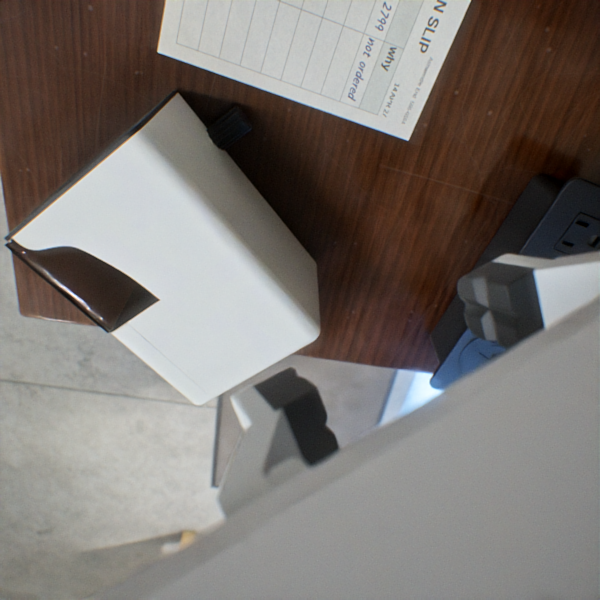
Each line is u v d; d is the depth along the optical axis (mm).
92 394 1385
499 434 56
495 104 271
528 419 56
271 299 242
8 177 291
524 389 61
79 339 1282
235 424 1445
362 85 265
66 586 1918
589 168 291
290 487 60
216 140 263
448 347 324
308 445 98
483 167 290
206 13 246
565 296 112
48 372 1341
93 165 207
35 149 282
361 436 1476
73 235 223
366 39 253
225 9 245
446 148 284
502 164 289
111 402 1402
